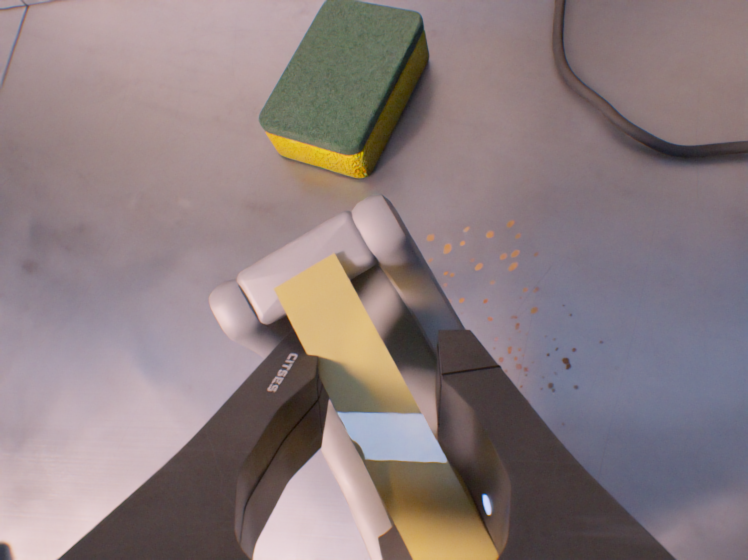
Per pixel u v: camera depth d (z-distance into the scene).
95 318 0.339
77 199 0.375
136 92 0.398
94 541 0.107
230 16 0.405
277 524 0.273
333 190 0.334
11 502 0.308
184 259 0.340
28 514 0.304
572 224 0.294
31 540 0.298
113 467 0.302
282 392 0.140
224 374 0.307
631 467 0.249
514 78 0.334
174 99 0.388
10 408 0.329
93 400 0.319
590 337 0.272
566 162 0.307
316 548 0.266
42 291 0.355
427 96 0.343
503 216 0.304
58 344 0.338
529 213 0.301
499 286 0.291
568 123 0.315
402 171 0.328
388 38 0.322
